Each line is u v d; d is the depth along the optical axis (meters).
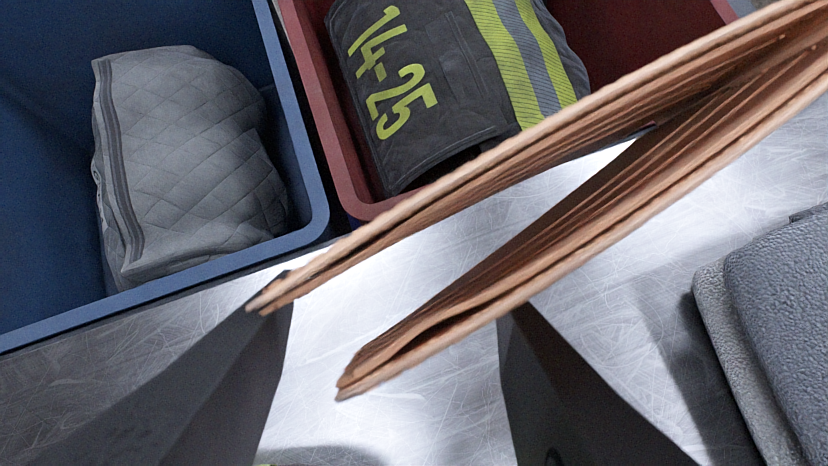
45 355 0.425
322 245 0.559
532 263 0.078
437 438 0.381
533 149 0.073
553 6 1.015
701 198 0.427
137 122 0.749
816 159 0.431
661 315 0.398
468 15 0.751
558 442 0.084
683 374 0.383
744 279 0.320
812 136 0.438
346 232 0.785
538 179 0.444
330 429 0.389
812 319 0.300
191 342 0.419
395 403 0.392
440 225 0.437
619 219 0.077
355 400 0.395
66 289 0.837
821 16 0.097
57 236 0.861
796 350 0.303
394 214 0.068
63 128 0.975
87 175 1.009
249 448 0.098
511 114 0.706
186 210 0.725
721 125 0.090
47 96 0.905
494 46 0.725
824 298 0.298
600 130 0.104
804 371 0.300
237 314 0.098
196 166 0.736
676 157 0.092
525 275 0.070
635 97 0.075
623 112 0.092
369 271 0.428
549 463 0.086
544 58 0.743
